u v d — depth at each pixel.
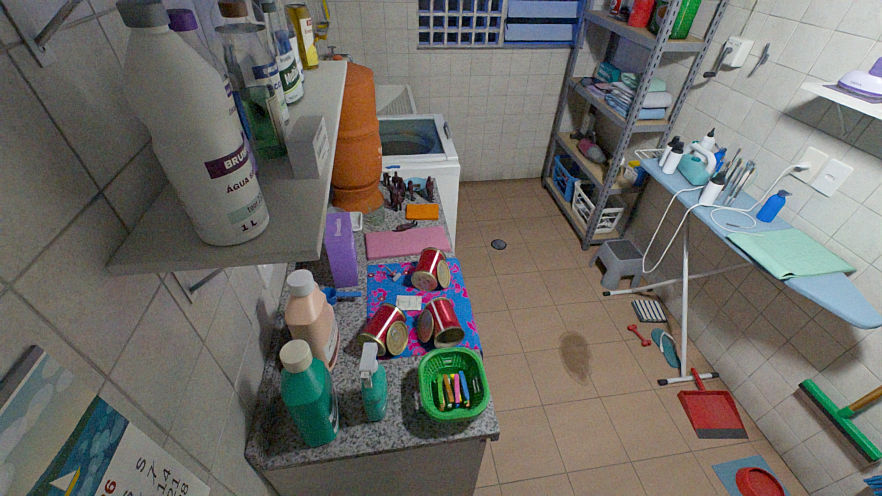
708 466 1.659
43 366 0.345
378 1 2.412
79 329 0.394
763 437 1.763
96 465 0.393
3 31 0.339
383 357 1.020
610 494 1.564
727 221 1.561
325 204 0.550
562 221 3.002
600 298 2.391
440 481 1.055
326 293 1.163
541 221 2.992
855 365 1.391
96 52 0.448
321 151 0.603
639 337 2.153
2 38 0.337
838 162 1.387
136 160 0.505
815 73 1.446
